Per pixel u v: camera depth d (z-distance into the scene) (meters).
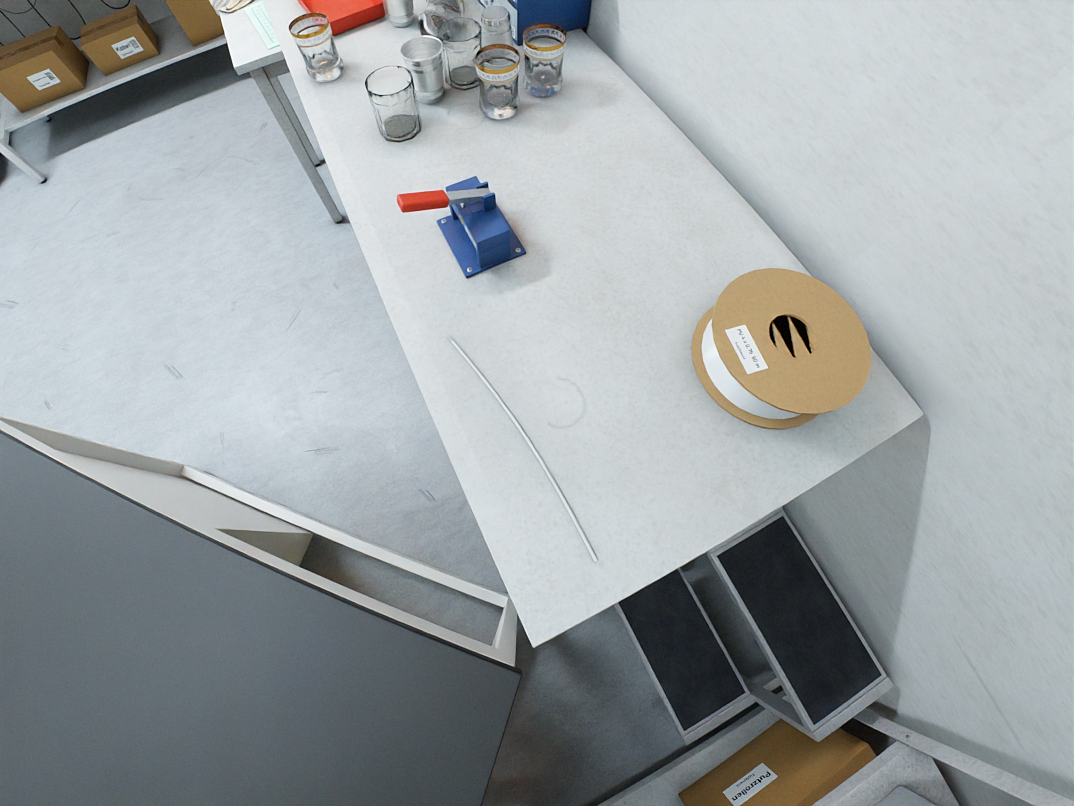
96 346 1.623
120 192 1.945
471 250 0.629
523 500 0.499
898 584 0.694
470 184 0.600
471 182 0.602
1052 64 0.298
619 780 1.076
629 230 0.642
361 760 0.483
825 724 0.729
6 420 0.791
